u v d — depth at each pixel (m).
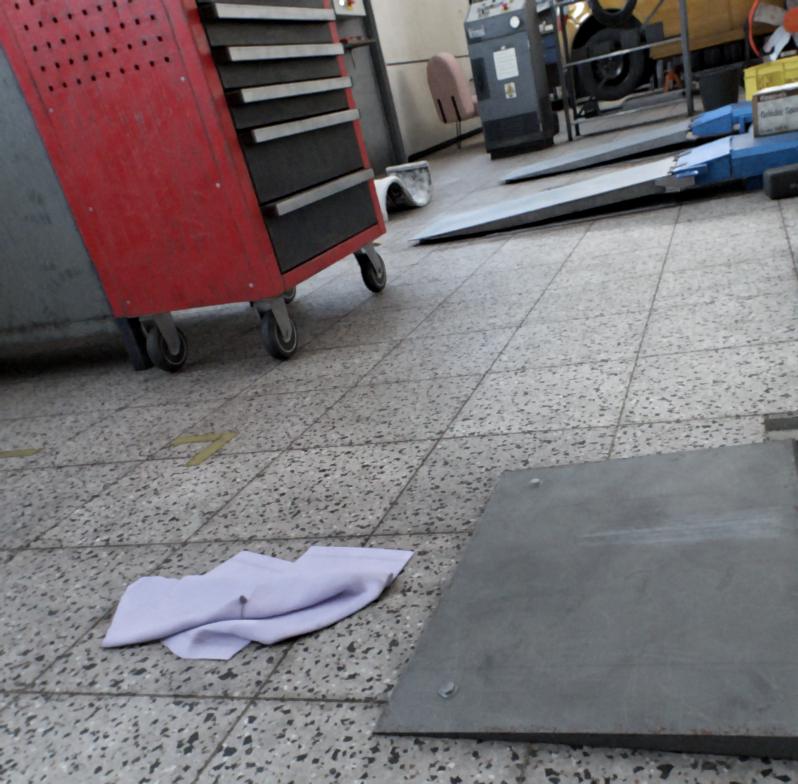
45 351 2.679
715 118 3.958
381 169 6.954
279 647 0.886
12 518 1.394
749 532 0.859
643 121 6.172
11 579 1.179
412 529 1.065
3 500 1.483
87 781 0.759
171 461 1.493
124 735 0.807
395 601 0.919
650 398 1.304
